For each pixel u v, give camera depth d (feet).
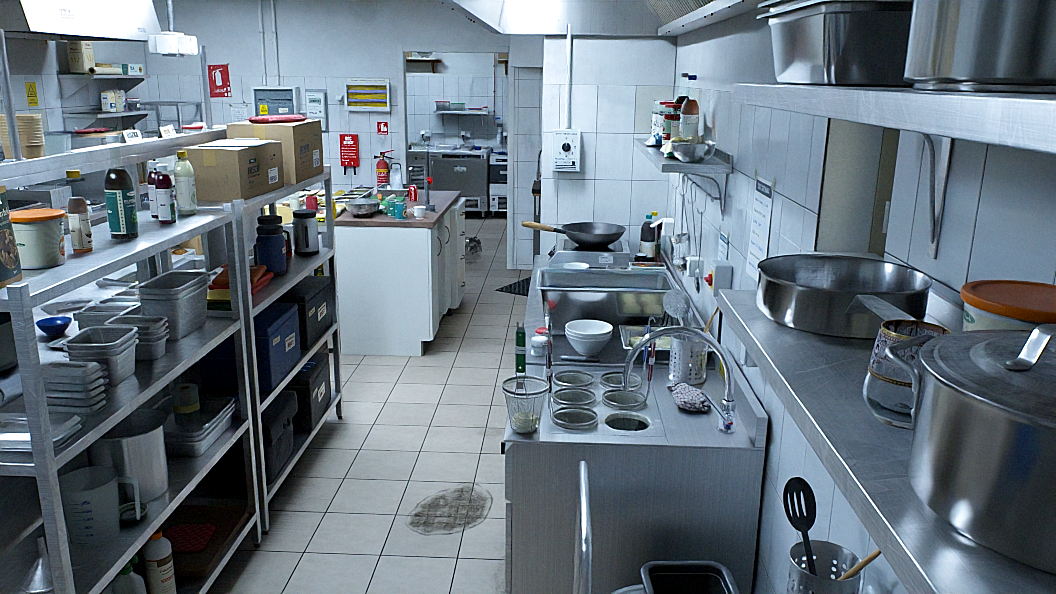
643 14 13.653
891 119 2.209
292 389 12.727
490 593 9.836
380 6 24.282
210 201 10.290
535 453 7.341
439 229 19.347
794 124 6.706
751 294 4.446
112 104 22.314
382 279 17.607
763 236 7.600
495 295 23.054
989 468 1.994
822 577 4.945
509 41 24.380
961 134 1.820
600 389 8.529
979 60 2.116
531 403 7.670
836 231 6.080
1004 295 2.798
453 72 35.820
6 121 7.432
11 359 8.596
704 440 7.363
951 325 3.867
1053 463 1.879
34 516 7.877
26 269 6.702
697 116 10.370
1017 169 3.411
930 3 2.253
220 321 9.781
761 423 7.170
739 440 7.372
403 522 11.364
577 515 6.939
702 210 10.964
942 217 4.070
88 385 7.112
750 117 8.288
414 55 35.705
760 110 7.878
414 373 16.995
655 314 10.076
